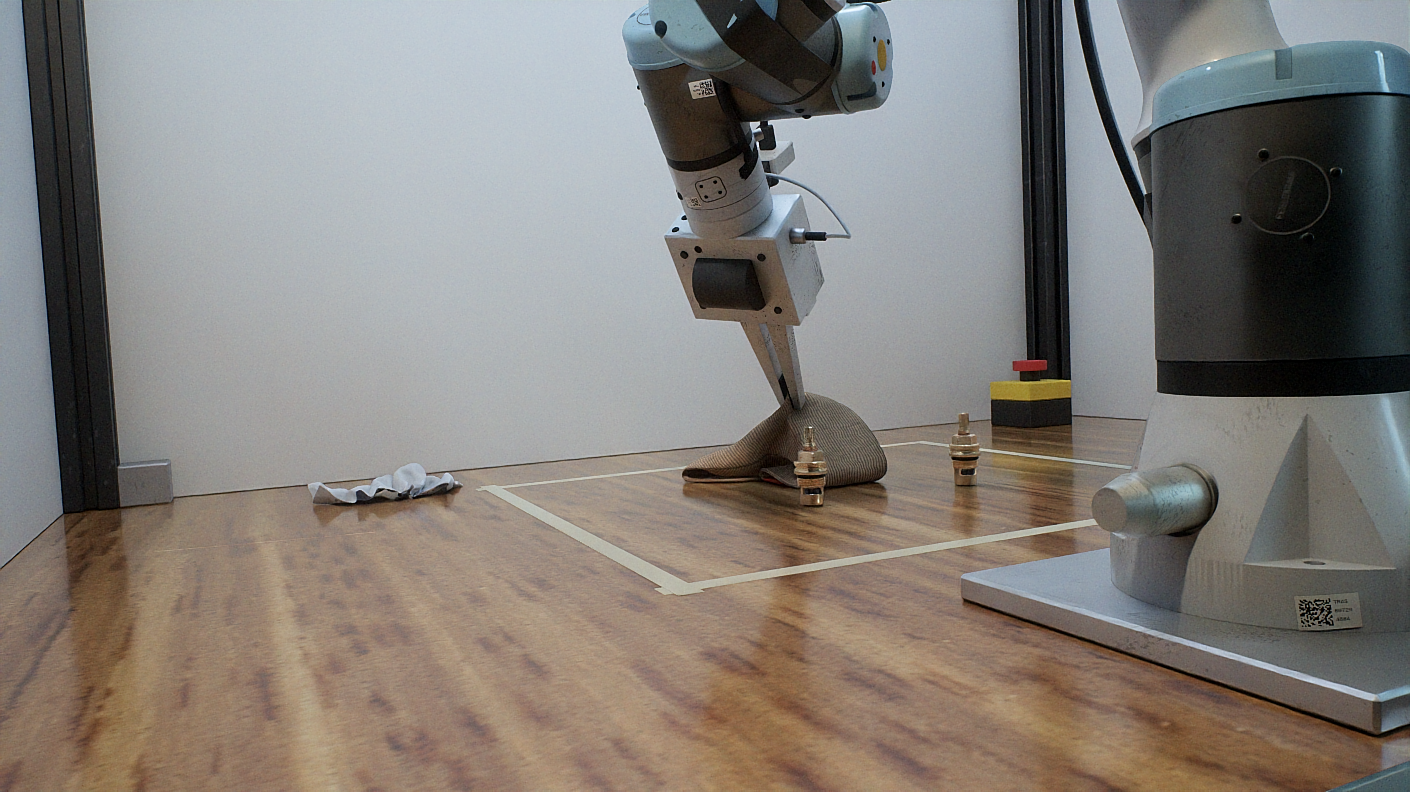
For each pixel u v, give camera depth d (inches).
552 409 41.17
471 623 17.37
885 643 15.23
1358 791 10.13
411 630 17.09
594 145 41.58
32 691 14.75
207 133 35.37
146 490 33.59
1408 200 13.94
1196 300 14.78
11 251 27.60
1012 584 16.53
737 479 32.91
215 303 35.65
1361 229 13.66
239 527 28.43
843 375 47.28
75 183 32.37
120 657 16.27
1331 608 13.29
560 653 15.45
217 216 35.59
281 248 36.53
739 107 24.18
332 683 14.51
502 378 40.22
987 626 15.86
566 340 41.33
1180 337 15.12
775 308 28.52
